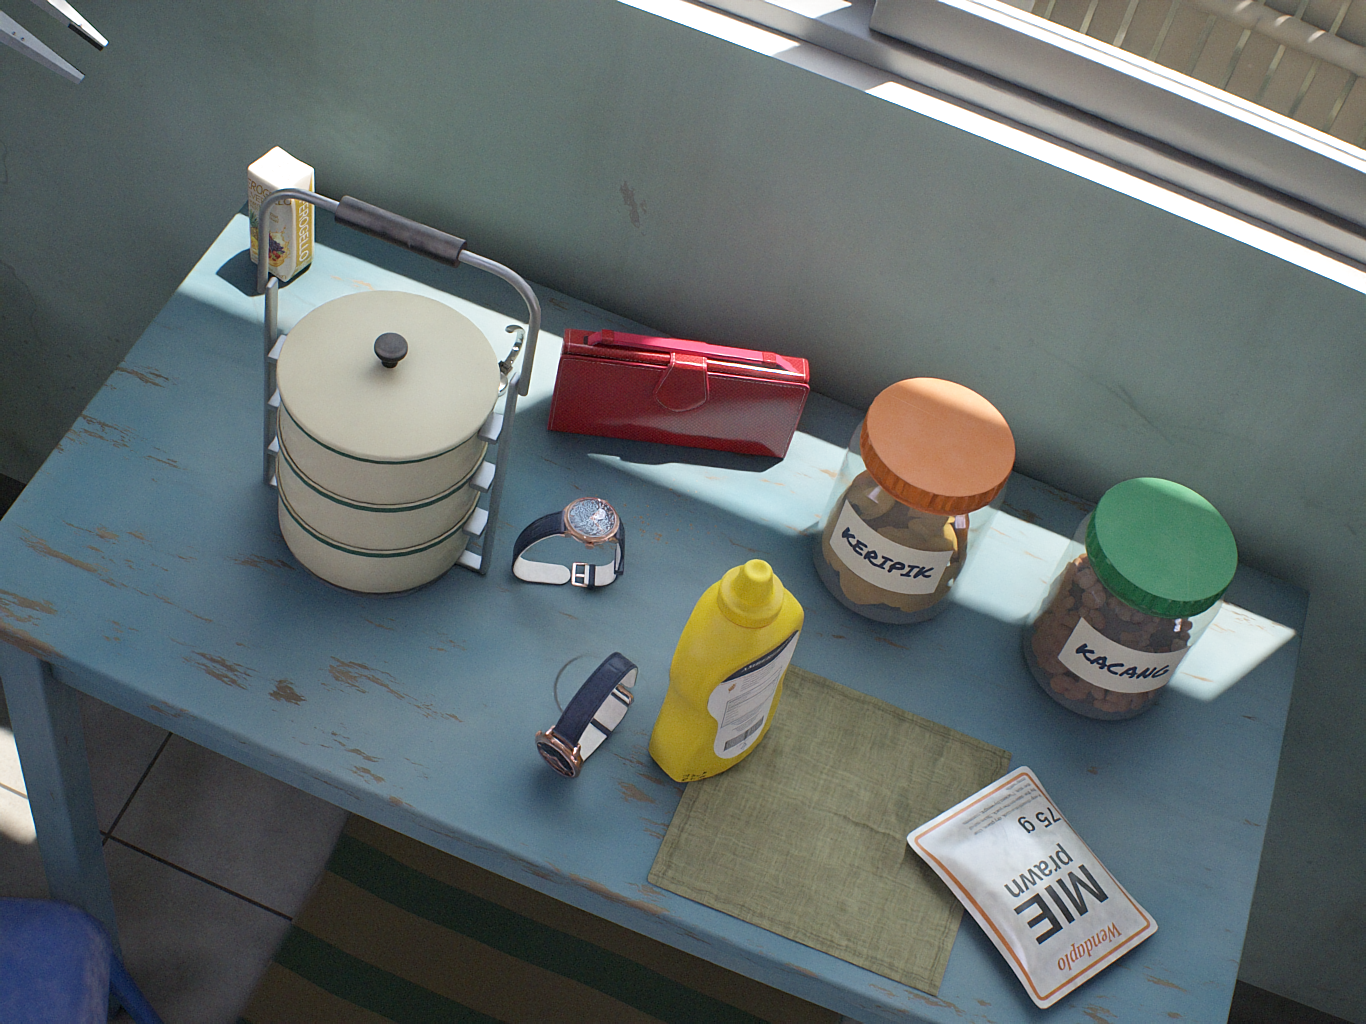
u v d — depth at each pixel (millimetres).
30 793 1475
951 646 1387
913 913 1245
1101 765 1346
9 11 1539
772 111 1355
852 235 1414
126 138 1606
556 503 1402
